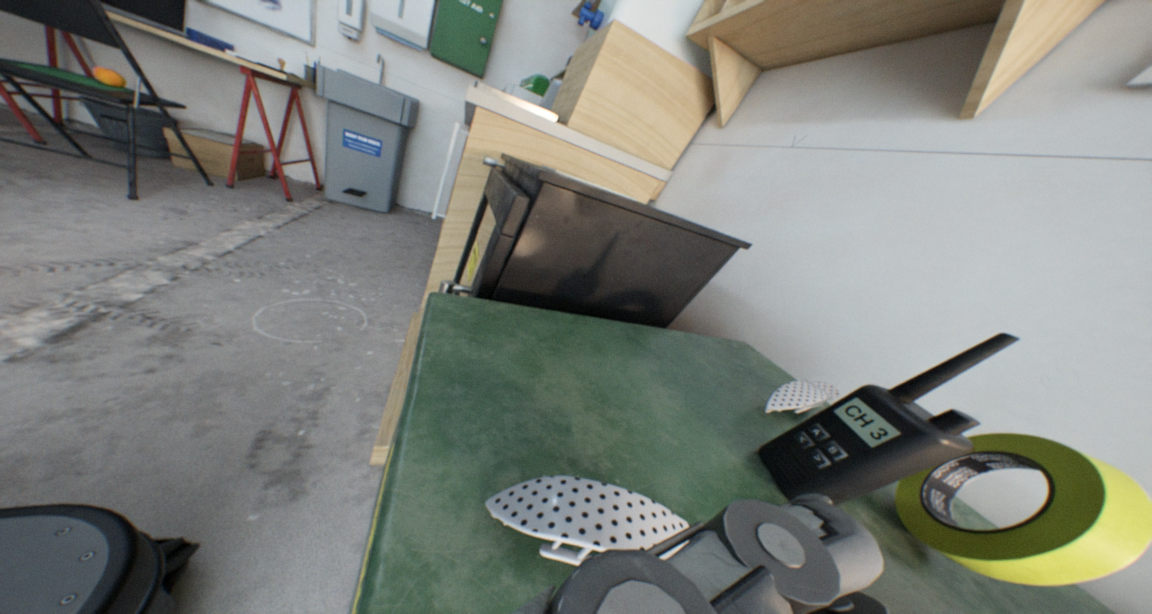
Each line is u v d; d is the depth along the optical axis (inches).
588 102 31.46
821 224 22.01
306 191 83.44
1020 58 14.75
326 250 57.08
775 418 13.17
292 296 42.12
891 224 18.60
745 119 30.32
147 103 49.50
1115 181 12.65
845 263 20.18
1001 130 15.67
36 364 24.47
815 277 21.53
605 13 30.86
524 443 7.85
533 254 18.17
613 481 7.69
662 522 5.49
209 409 25.63
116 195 50.68
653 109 33.13
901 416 7.50
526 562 5.55
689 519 7.42
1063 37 14.49
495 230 18.43
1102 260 12.49
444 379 8.95
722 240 19.83
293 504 21.77
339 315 41.73
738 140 30.46
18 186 44.36
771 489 9.24
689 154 36.43
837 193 21.58
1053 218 13.72
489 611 4.81
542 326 13.82
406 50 74.79
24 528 11.62
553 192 15.92
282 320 37.46
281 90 75.04
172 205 53.64
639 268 20.56
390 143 76.56
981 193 15.75
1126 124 12.74
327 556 19.93
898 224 18.31
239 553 18.78
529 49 79.30
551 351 12.19
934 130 17.91
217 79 71.62
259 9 65.66
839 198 21.40
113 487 19.59
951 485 10.01
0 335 25.54
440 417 7.73
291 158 84.46
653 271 21.00
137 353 27.93
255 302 38.75
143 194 53.81
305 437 26.10
